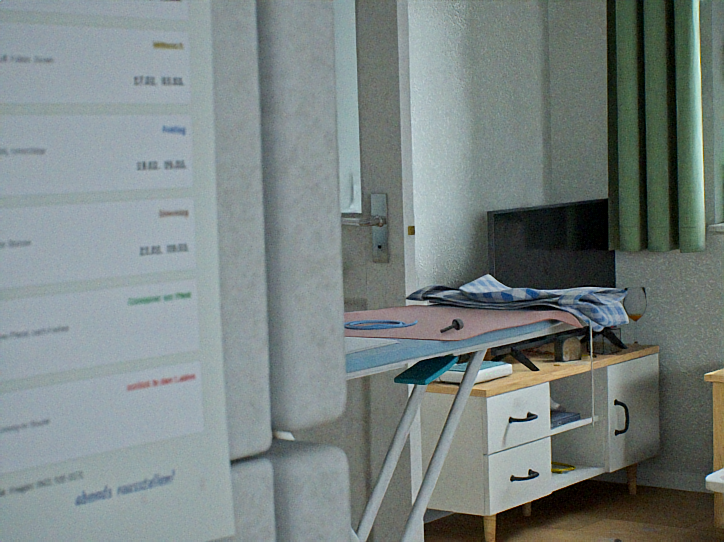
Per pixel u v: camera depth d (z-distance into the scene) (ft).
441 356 8.991
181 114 2.426
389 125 12.267
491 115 18.479
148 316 2.383
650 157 18.076
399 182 12.257
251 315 2.556
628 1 18.079
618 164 18.642
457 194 18.011
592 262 18.407
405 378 8.817
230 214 2.514
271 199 2.627
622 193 18.285
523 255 17.323
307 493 2.673
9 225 2.184
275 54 2.606
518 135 18.910
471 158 18.199
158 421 2.398
